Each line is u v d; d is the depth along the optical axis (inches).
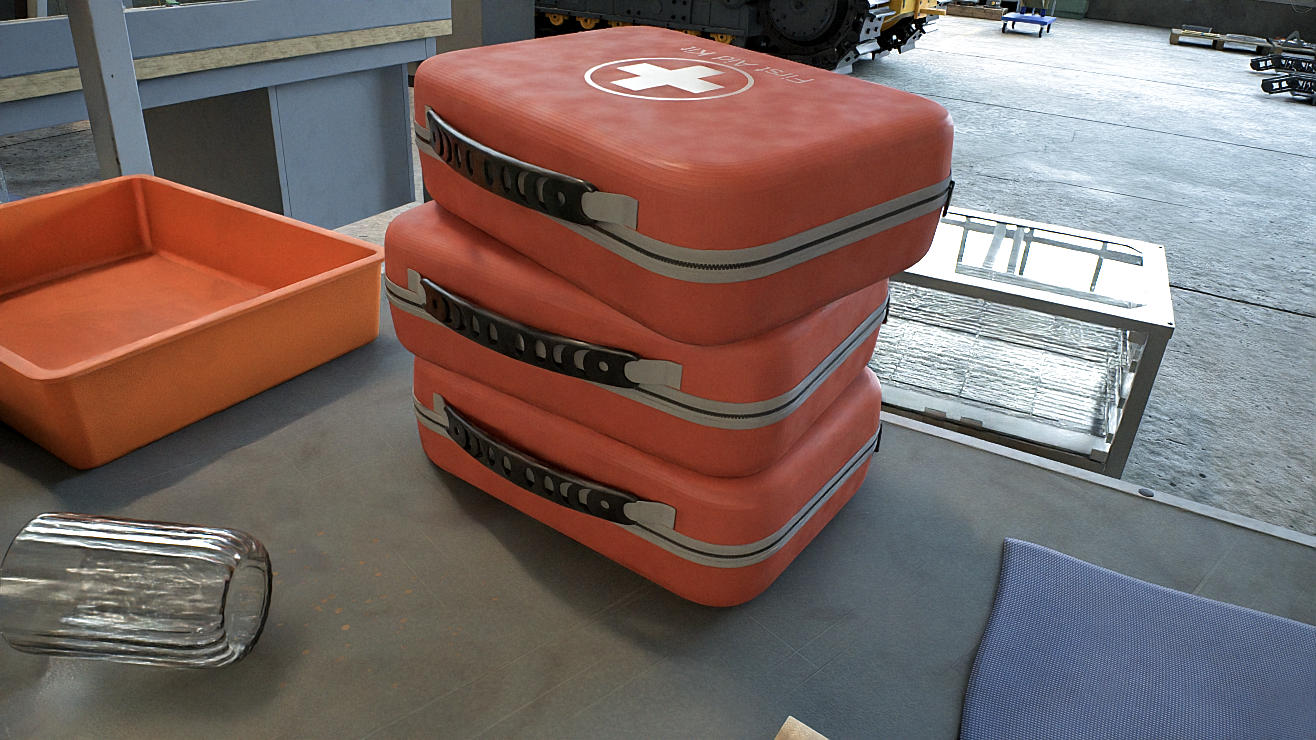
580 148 14.92
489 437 19.03
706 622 18.10
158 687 15.77
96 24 34.60
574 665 16.89
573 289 17.02
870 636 17.97
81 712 15.15
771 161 13.82
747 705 16.25
